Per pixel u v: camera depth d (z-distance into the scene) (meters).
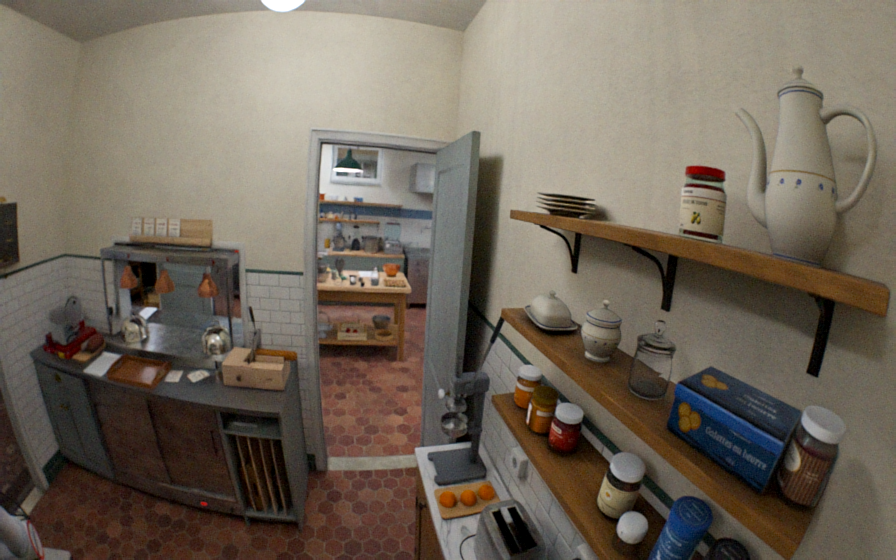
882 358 0.151
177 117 1.622
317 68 1.891
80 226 1.391
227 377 1.573
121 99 1.417
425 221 6.957
